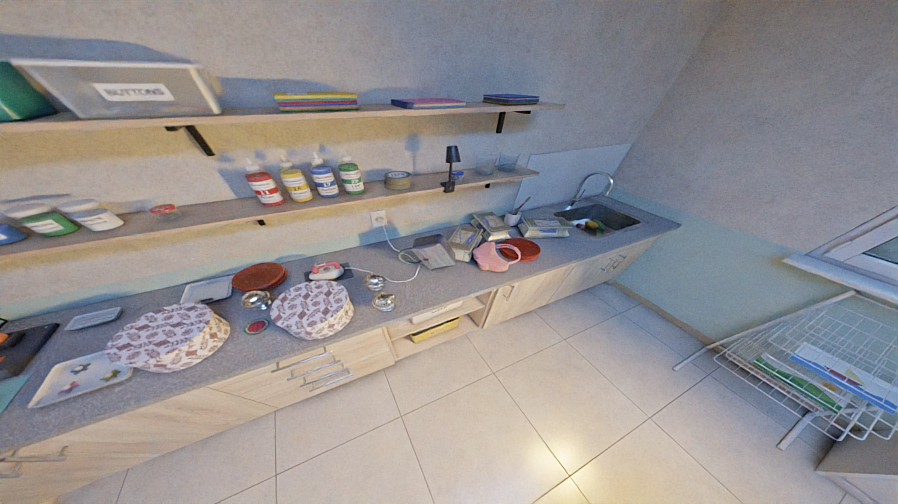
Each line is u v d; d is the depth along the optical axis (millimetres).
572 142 1441
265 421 1325
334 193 939
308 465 1181
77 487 1009
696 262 1628
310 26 683
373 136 967
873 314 1123
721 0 1144
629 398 1451
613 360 1643
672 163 1547
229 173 864
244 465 1177
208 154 783
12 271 821
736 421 1363
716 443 1279
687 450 1253
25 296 891
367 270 1193
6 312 904
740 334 1520
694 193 1509
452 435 1288
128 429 848
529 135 1275
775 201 1248
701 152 1416
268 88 742
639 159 1693
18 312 920
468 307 1434
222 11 606
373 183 1074
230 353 834
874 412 1222
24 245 666
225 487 1114
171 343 741
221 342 856
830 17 963
